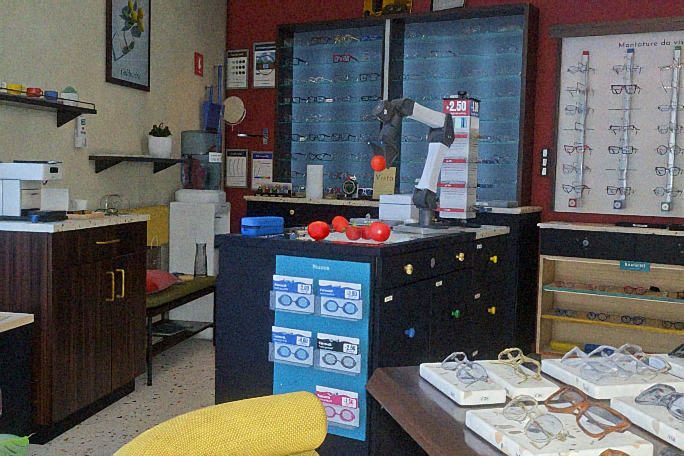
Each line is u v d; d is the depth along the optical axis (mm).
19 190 3034
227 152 5916
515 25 4736
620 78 4461
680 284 4360
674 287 4376
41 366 2977
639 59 4405
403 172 5162
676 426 1052
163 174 4874
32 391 2992
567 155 4633
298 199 5075
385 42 4978
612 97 4488
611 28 4263
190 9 5193
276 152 5440
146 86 4543
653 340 4446
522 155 4561
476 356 3192
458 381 1252
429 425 1131
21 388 2816
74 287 3105
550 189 4712
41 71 3536
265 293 2568
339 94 5380
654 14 4370
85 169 3948
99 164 4034
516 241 4376
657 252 4125
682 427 1048
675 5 4314
